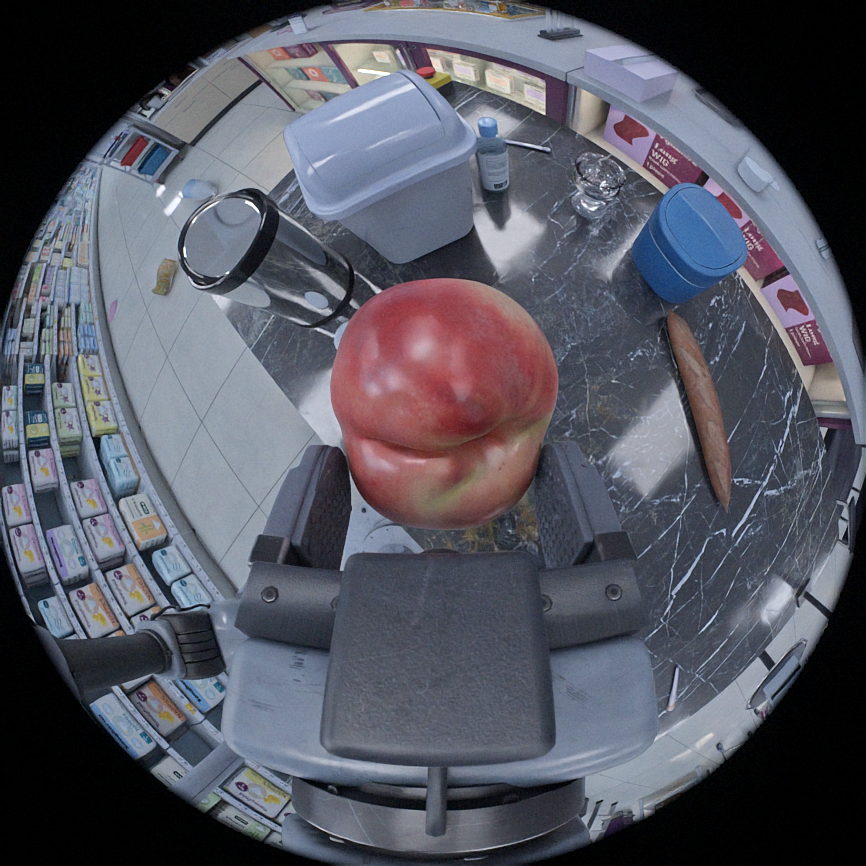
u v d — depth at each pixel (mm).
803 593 304
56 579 627
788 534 347
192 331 1602
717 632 394
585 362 445
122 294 1871
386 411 91
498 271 464
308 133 210
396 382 87
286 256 346
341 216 295
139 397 1782
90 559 925
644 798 1038
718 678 382
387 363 88
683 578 419
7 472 638
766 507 369
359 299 514
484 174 404
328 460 115
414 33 322
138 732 460
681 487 418
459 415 87
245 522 1569
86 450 1321
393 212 332
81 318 1619
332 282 460
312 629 61
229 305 580
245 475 1544
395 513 110
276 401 1471
